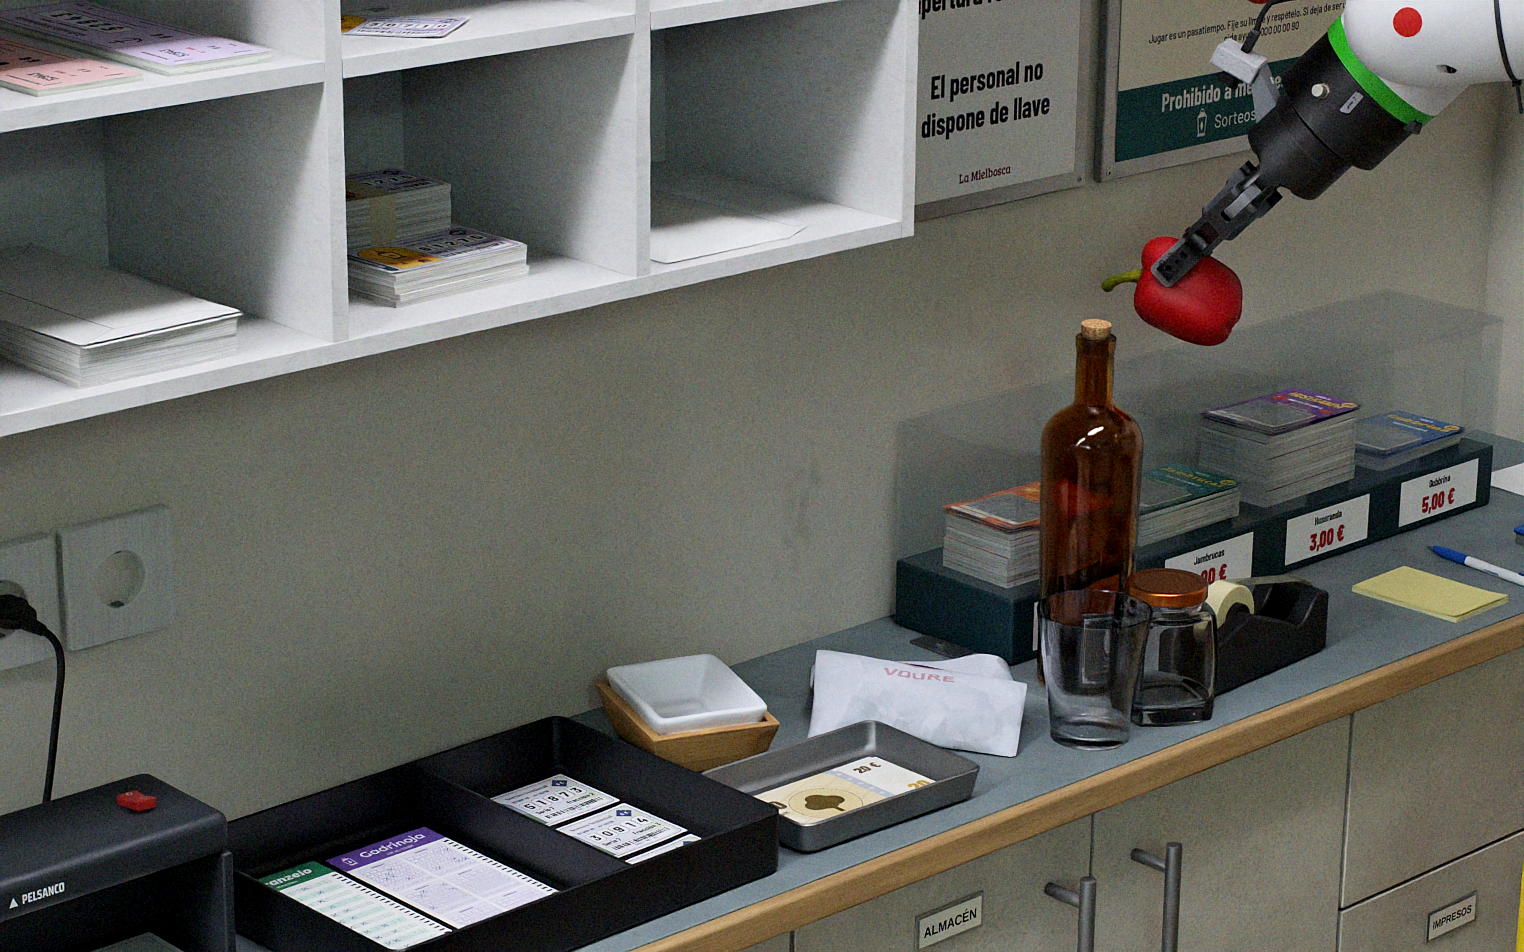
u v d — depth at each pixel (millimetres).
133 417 2312
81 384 1996
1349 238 3166
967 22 2747
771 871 2369
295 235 2100
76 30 2092
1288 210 3096
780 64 2459
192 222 2181
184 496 2355
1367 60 2483
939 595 2790
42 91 1937
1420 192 3223
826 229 2374
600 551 2626
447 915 2294
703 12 2234
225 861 2187
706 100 2525
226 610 2401
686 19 2225
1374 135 2629
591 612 2634
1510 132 3272
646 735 2511
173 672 2382
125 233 2241
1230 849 2693
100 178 2245
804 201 2451
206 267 2179
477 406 2512
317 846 2390
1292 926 2773
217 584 2390
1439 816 2880
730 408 2684
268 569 2417
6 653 2276
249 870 2352
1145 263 2730
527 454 2554
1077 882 2573
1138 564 2825
